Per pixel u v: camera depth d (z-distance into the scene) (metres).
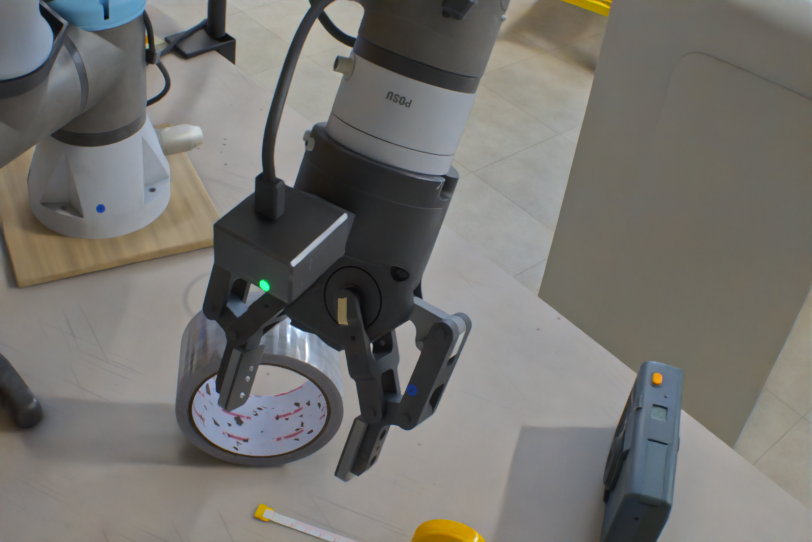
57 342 0.769
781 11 1.157
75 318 0.791
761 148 1.251
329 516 0.680
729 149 1.277
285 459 0.702
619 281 1.480
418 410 0.501
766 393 1.897
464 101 0.475
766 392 1.899
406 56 0.456
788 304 1.339
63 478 0.674
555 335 0.841
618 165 1.388
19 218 0.862
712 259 1.373
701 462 0.751
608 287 1.497
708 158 1.301
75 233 0.849
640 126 1.339
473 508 0.698
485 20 0.458
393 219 0.475
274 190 0.423
